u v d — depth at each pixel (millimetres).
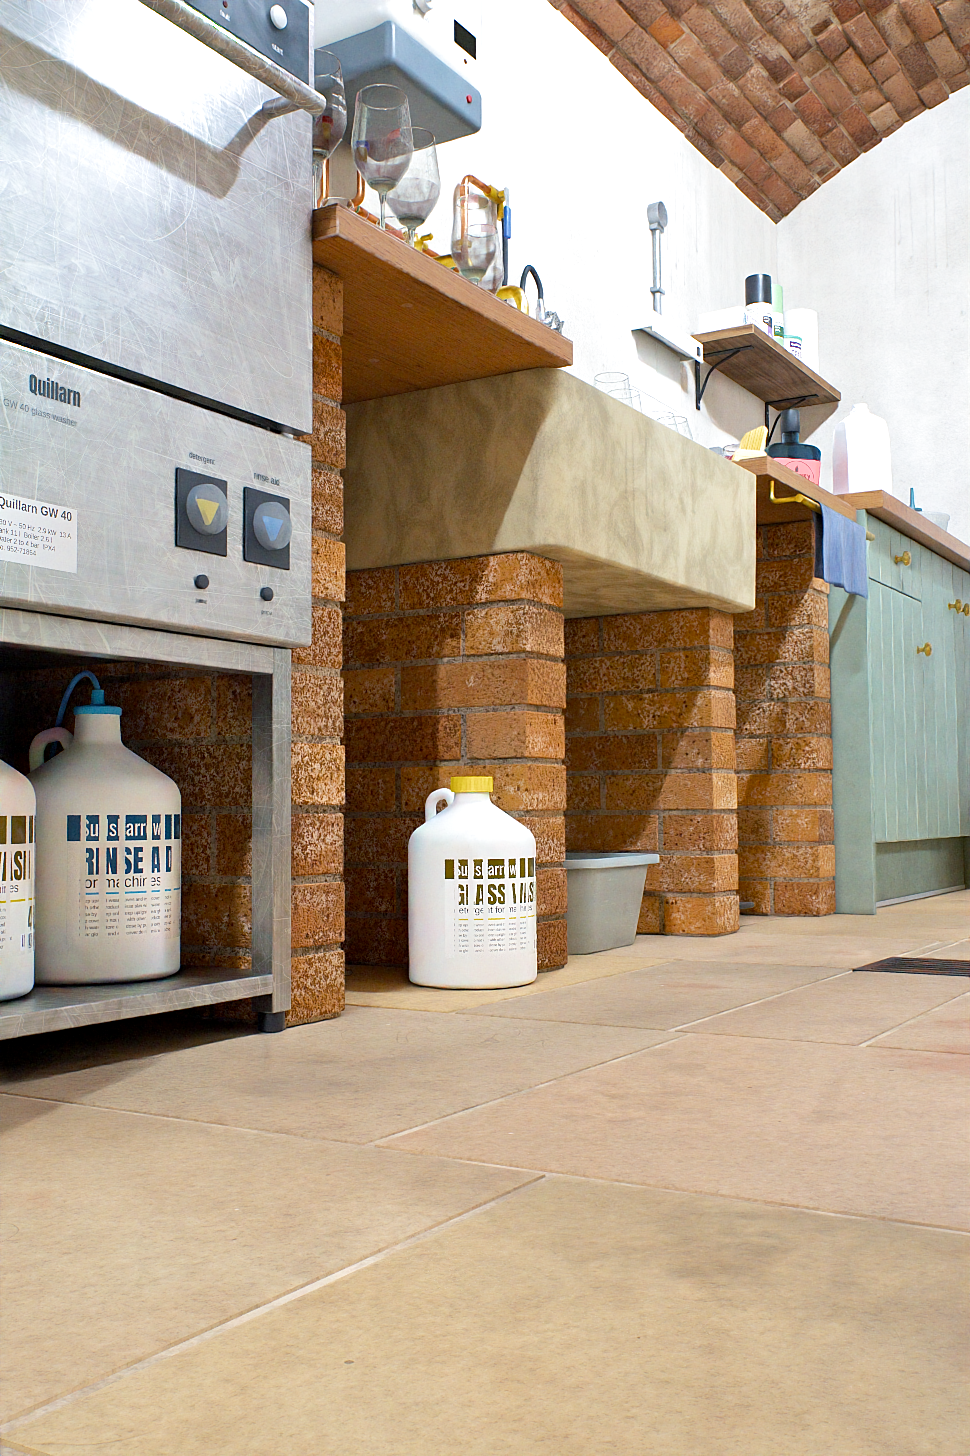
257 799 1486
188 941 1570
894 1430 519
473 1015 1605
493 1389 559
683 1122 1034
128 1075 1237
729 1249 735
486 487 2013
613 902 2303
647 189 3576
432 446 2063
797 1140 976
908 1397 548
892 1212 800
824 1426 523
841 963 2087
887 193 4210
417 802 2062
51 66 1216
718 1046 1365
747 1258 720
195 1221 792
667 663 2587
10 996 1265
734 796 2615
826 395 4170
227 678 1559
